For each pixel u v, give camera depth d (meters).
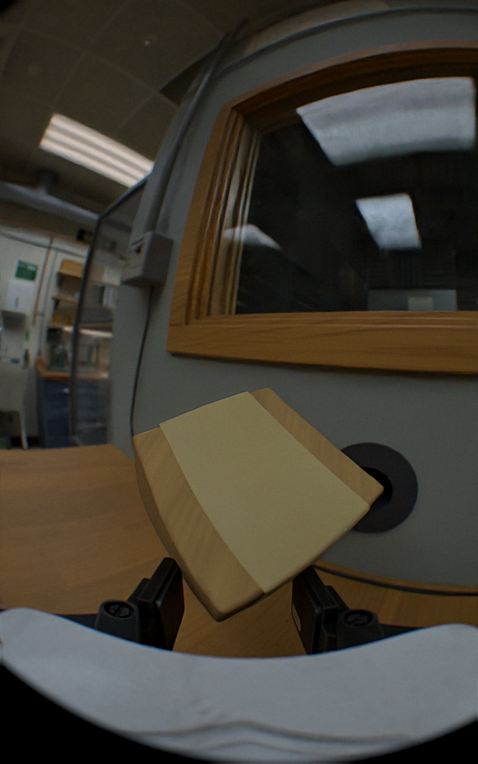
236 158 0.488
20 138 1.003
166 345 0.448
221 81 0.577
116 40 0.572
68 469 0.368
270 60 0.469
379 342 0.262
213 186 0.463
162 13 0.486
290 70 0.417
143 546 0.240
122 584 0.161
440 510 0.211
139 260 0.460
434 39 0.231
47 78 0.603
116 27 0.477
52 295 2.064
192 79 1.033
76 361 0.906
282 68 0.434
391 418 0.258
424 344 0.238
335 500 0.080
